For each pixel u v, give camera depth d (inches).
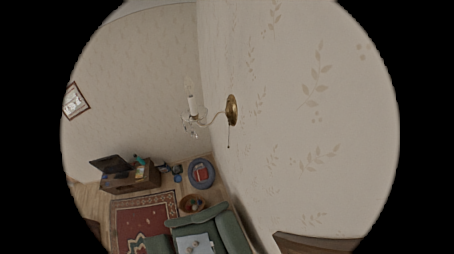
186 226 36.55
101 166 34.85
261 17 4.91
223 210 26.03
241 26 7.31
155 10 15.73
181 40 27.67
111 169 39.78
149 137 51.50
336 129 3.59
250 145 13.66
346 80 2.52
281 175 8.69
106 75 21.36
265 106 8.65
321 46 2.86
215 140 46.49
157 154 63.24
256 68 8.04
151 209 50.23
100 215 33.19
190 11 20.72
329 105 3.68
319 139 4.65
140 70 28.31
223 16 9.22
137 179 46.48
